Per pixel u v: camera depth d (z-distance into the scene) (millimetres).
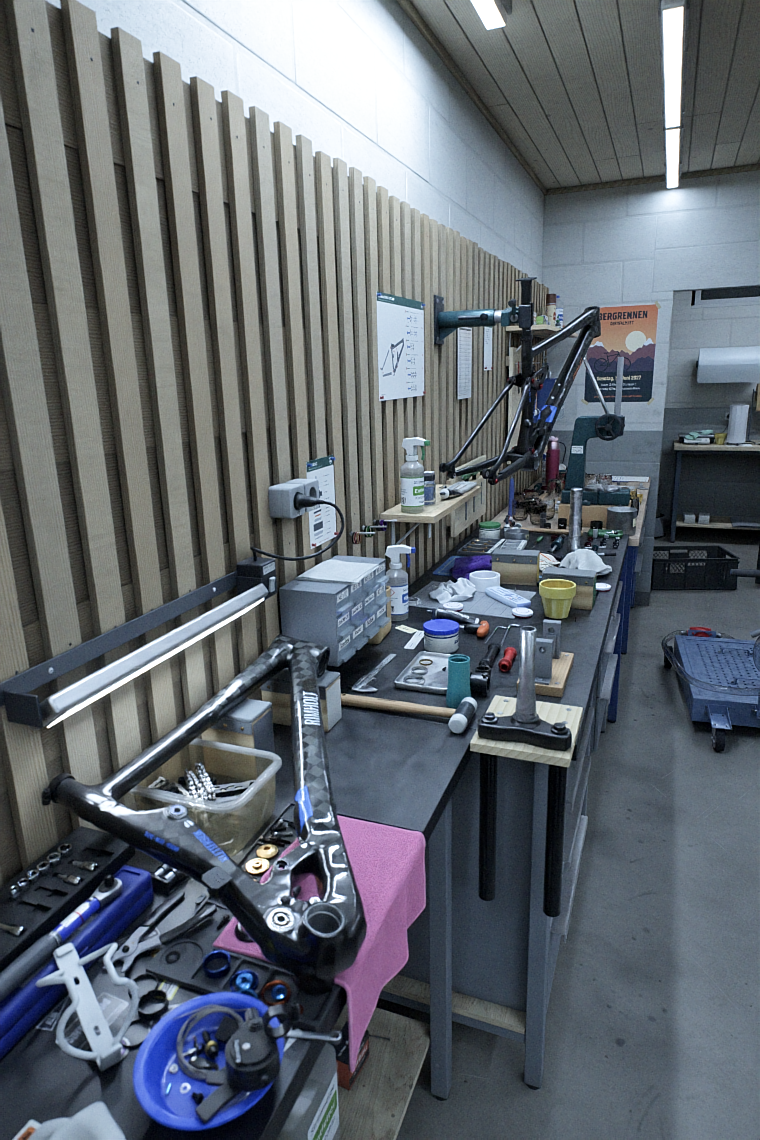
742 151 3860
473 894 1646
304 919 817
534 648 1329
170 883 1016
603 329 4638
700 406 6869
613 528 3136
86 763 1083
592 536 3039
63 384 998
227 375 1353
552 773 1347
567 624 2025
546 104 3075
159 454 1202
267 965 878
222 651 1406
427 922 1716
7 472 937
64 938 870
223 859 914
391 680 1693
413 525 2442
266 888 879
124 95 1060
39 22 913
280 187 1494
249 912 849
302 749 1141
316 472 1728
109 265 1053
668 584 5435
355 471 1948
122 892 959
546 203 4575
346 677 1717
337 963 815
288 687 1460
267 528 1532
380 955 959
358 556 2012
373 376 2021
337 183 1732
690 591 5272
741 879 2333
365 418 1986
